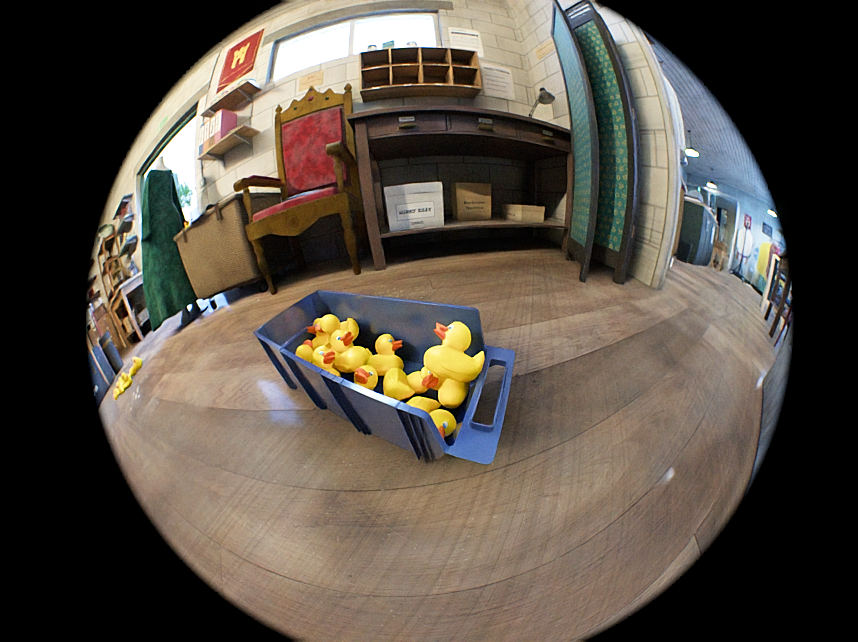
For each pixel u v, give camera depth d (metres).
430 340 0.406
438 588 0.101
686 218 1.258
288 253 1.313
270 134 0.850
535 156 1.144
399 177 1.346
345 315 0.478
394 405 0.186
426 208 1.063
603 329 0.505
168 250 0.560
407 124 0.707
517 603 0.064
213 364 0.460
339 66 0.661
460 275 0.935
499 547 0.147
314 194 0.793
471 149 1.099
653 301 0.621
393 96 0.935
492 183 1.481
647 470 0.163
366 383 0.317
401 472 0.256
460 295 0.755
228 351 0.529
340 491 0.220
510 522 0.176
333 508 0.193
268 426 0.303
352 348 0.373
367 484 0.235
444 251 1.365
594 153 0.499
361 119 0.656
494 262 1.087
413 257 1.286
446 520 0.189
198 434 0.224
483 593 0.089
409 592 0.094
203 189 0.818
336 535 0.157
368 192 0.875
